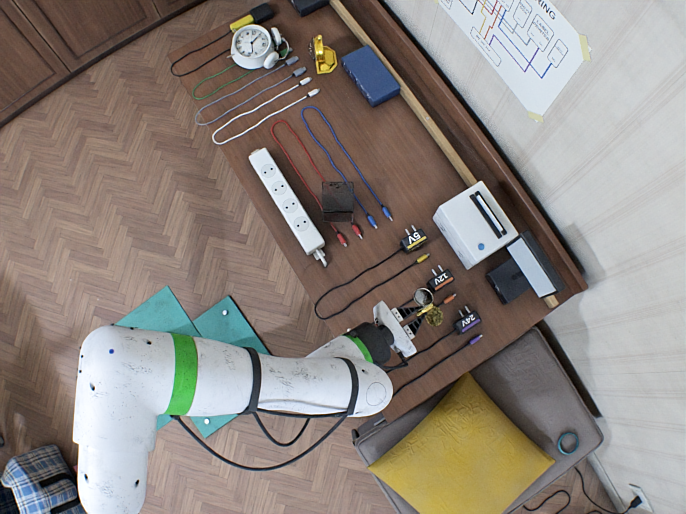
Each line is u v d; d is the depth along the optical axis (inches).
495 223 47.34
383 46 56.22
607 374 55.57
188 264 80.81
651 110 30.01
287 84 55.07
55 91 87.99
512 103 45.40
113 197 83.23
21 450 73.63
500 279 48.89
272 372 31.46
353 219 51.75
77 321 78.62
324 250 51.06
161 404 27.33
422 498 54.43
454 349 49.00
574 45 33.39
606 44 30.44
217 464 74.09
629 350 48.37
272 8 57.41
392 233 51.46
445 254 51.02
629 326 46.31
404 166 53.01
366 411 35.25
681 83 26.30
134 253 81.14
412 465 55.12
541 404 60.19
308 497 73.14
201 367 28.37
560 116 39.90
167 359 27.43
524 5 35.65
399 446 57.12
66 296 79.49
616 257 42.95
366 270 50.50
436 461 54.83
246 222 82.32
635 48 28.24
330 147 53.43
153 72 88.52
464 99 53.23
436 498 54.06
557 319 61.26
